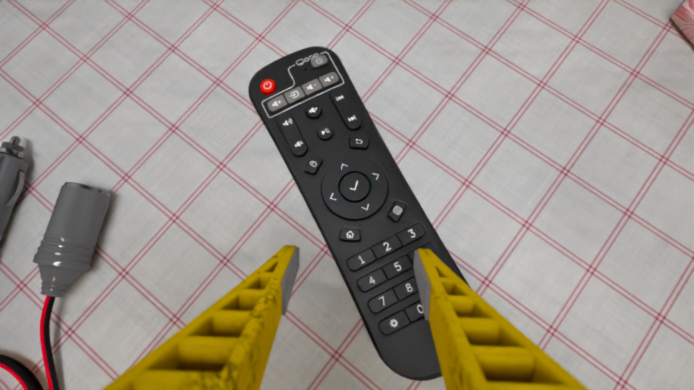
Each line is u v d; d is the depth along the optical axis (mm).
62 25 300
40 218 263
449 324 106
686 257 245
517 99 274
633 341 234
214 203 262
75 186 241
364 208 235
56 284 234
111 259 255
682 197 254
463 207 257
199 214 260
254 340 98
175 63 289
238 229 257
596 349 233
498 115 272
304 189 242
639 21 286
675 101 270
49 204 265
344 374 234
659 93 272
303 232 256
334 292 246
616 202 254
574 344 234
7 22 302
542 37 285
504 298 242
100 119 279
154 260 254
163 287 250
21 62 293
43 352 232
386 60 284
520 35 286
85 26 299
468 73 280
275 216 259
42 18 302
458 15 292
